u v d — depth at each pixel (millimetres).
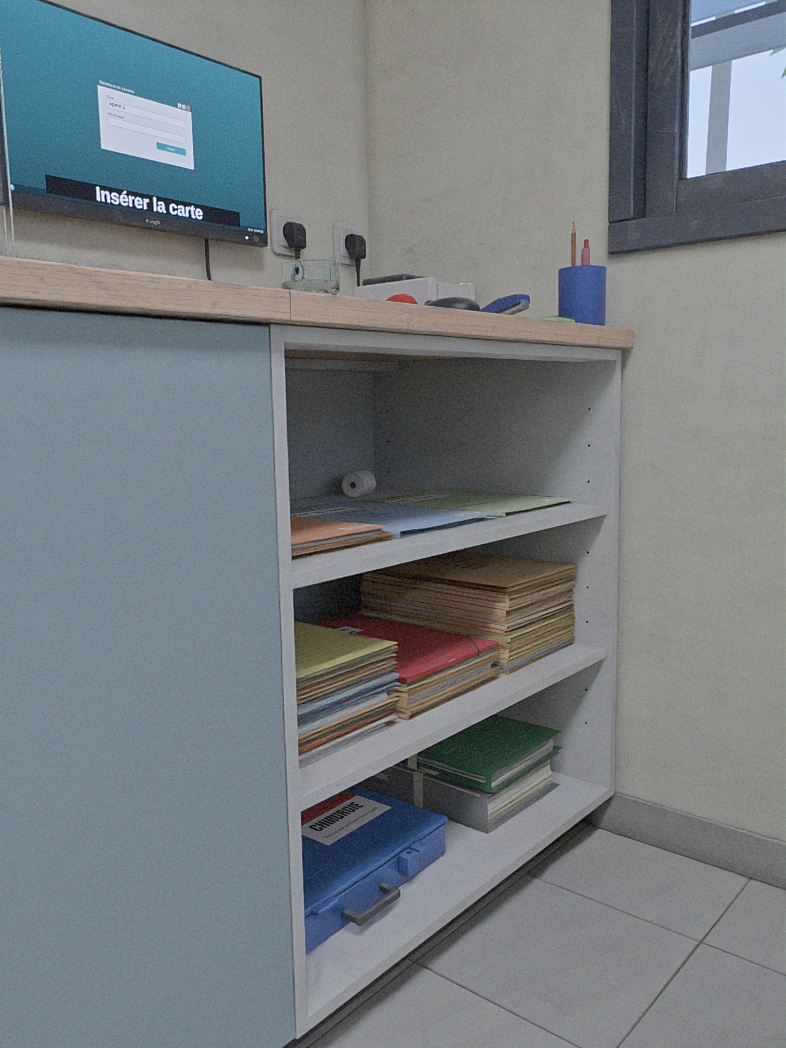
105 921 790
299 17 1656
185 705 842
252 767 914
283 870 960
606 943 1291
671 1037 1099
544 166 1562
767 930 1316
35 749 727
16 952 727
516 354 1245
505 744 1531
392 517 1323
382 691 1180
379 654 1174
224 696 878
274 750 936
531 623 1469
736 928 1322
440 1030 1119
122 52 1333
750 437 1383
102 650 768
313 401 1718
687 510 1463
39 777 731
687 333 1429
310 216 1714
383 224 1816
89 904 777
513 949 1281
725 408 1403
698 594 1468
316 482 1740
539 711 1667
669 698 1523
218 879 889
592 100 1489
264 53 1598
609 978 1213
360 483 1693
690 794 1518
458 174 1682
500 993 1187
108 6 1357
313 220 1721
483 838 1412
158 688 816
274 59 1617
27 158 1233
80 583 747
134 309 747
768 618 1397
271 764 934
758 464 1380
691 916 1354
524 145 1583
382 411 1837
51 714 735
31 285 674
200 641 850
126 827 800
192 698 847
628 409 1511
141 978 825
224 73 1480
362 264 1837
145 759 811
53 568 727
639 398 1496
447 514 1344
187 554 830
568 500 1574
